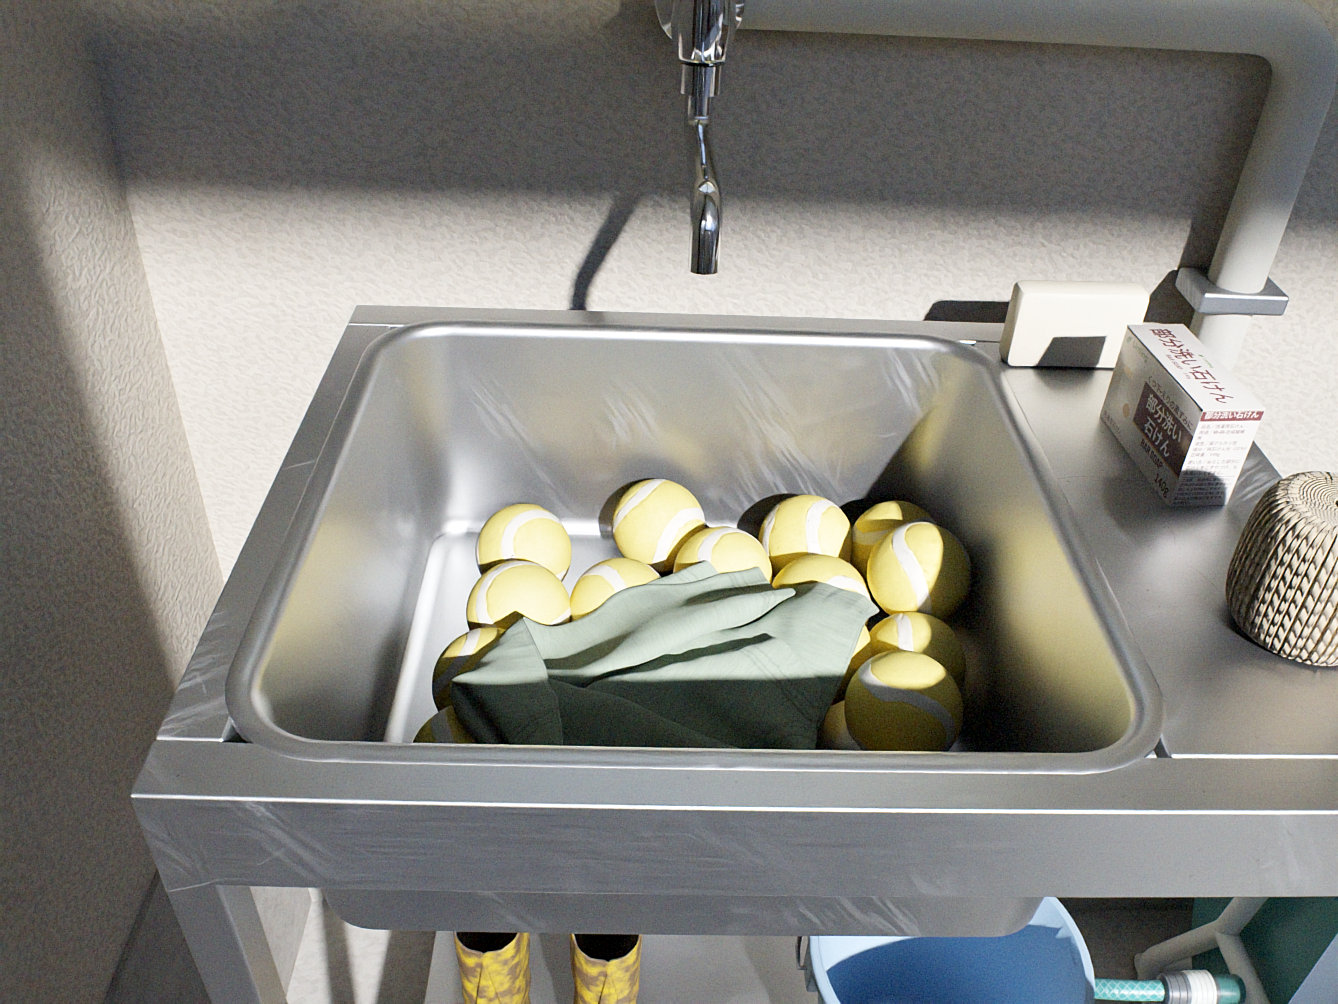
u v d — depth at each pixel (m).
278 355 0.846
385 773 0.452
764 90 0.733
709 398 0.789
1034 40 0.676
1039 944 0.872
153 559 0.831
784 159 0.760
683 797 0.448
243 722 0.468
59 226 0.680
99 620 0.746
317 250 0.796
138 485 0.802
